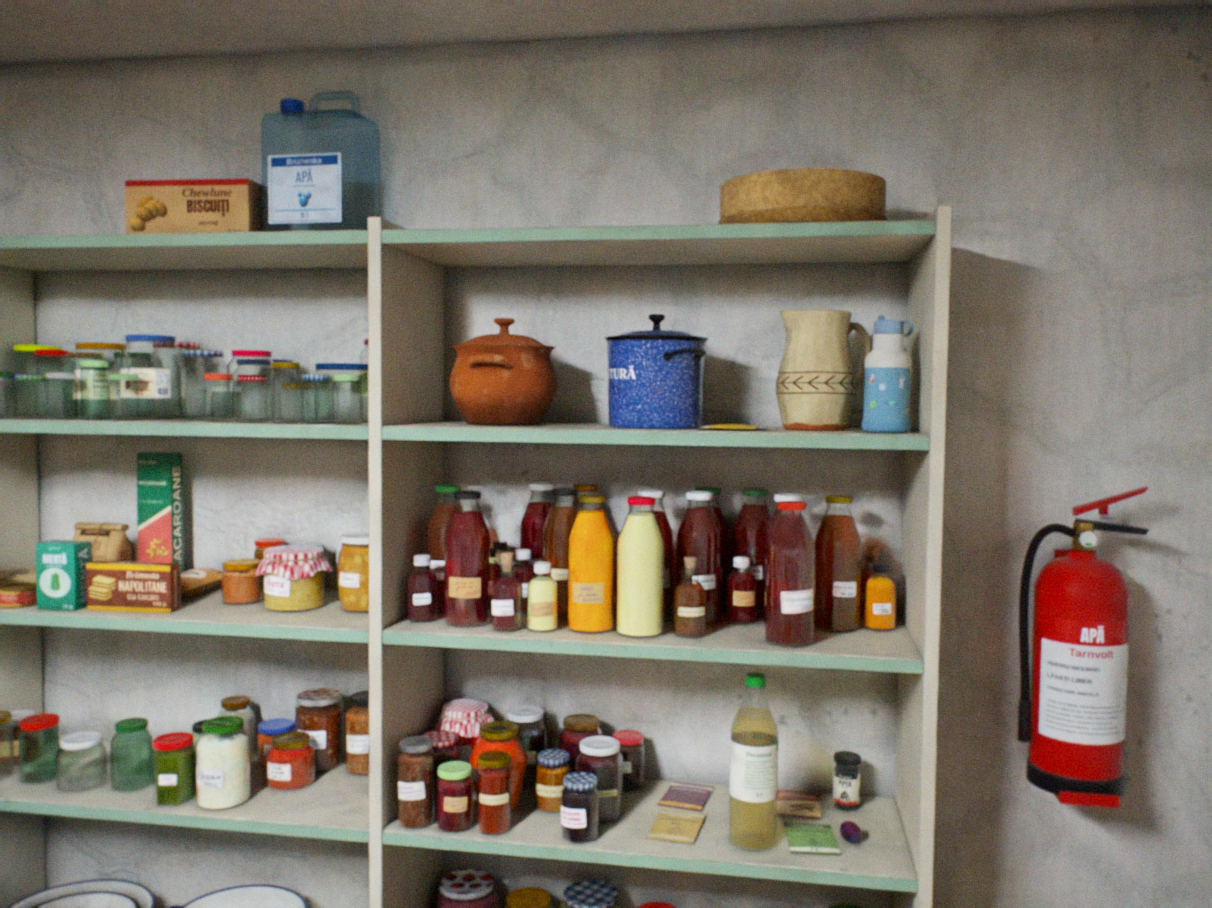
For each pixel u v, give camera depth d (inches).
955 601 72.03
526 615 70.90
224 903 79.89
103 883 83.55
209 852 83.19
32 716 75.76
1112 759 64.79
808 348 64.48
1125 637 64.83
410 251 68.38
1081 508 66.13
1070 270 69.55
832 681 73.85
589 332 75.47
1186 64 67.65
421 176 77.13
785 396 65.33
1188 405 68.72
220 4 68.69
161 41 76.20
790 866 62.40
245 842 82.69
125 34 74.80
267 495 80.62
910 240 61.22
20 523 81.82
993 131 69.94
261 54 78.78
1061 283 69.67
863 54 71.16
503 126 75.83
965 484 71.41
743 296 73.37
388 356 66.21
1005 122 69.76
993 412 71.01
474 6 68.46
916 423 65.47
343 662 80.29
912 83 70.74
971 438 71.17
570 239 62.52
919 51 70.43
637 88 73.87
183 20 71.78
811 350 64.38
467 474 77.65
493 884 76.19
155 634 82.92
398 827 67.33
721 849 64.58
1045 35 69.04
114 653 83.80
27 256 73.49
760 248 65.21
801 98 71.97
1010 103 69.63
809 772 74.37
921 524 62.28
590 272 75.25
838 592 66.41
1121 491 69.78
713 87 73.09
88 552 72.04
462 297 77.02
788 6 67.89
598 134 74.65
